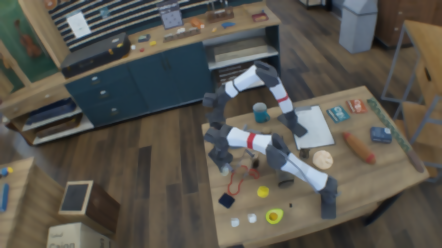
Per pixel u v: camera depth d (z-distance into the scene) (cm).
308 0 419.1
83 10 220.5
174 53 225.9
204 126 146.4
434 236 124.2
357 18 253.3
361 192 96.4
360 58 284.9
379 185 95.8
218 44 277.4
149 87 250.4
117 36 231.3
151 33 252.8
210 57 262.9
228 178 118.4
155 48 222.7
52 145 291.8
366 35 272.6
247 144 95.7
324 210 94.4
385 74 254.6
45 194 160.7
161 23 250.7
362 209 141.7
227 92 114.2
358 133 118.5
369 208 140.5
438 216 132.7
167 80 247.5
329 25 359.2
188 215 190.8
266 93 273.1
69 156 269.0
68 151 275.8
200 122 262.6
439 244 118.6
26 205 136.7
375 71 261.8
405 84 235.9
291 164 90.7
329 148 116.9
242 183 114.8
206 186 206.9
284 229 94.6
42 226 145.9
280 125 134.6
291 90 268.2
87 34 241.3
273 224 94.4
